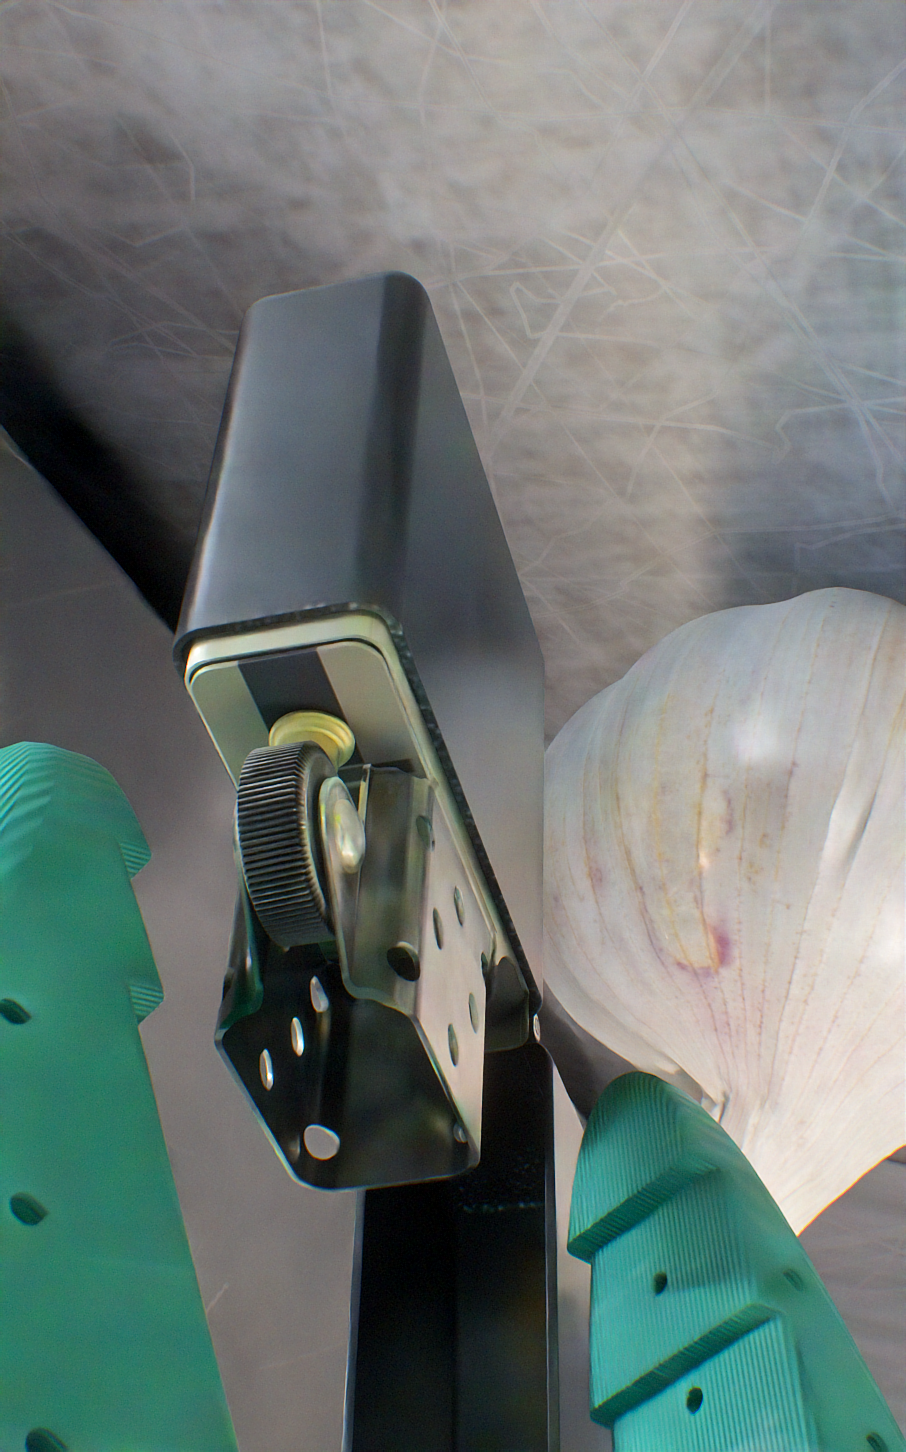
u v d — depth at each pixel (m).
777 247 0.156
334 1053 0.118
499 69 0.153
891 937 0.164
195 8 0.161
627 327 0.171
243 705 0.108
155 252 0.190
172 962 0.244
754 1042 0.169
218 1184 0.252
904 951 0.165
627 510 0.192
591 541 0.199
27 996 0.085
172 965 0.244
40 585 0.224
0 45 0.175
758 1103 0.171
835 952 0.165
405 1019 0.119
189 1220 0.249
